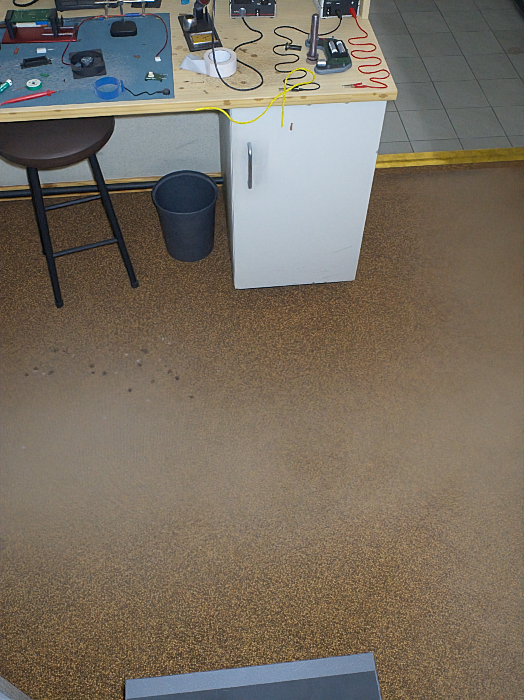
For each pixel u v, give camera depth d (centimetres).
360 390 203.9
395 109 288.3
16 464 188.1
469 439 194.4
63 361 208.9
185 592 168.0
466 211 251.1
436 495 184.1
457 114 286.8
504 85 300.4
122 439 193.2
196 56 172.0
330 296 225.7
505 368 209.2
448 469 188.7
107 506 181.2
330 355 211.4
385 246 239.8
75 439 193.0
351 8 181.6
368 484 185.8
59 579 169.5
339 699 111.1
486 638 162.2
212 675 113.3
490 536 177.3
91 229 243.2
